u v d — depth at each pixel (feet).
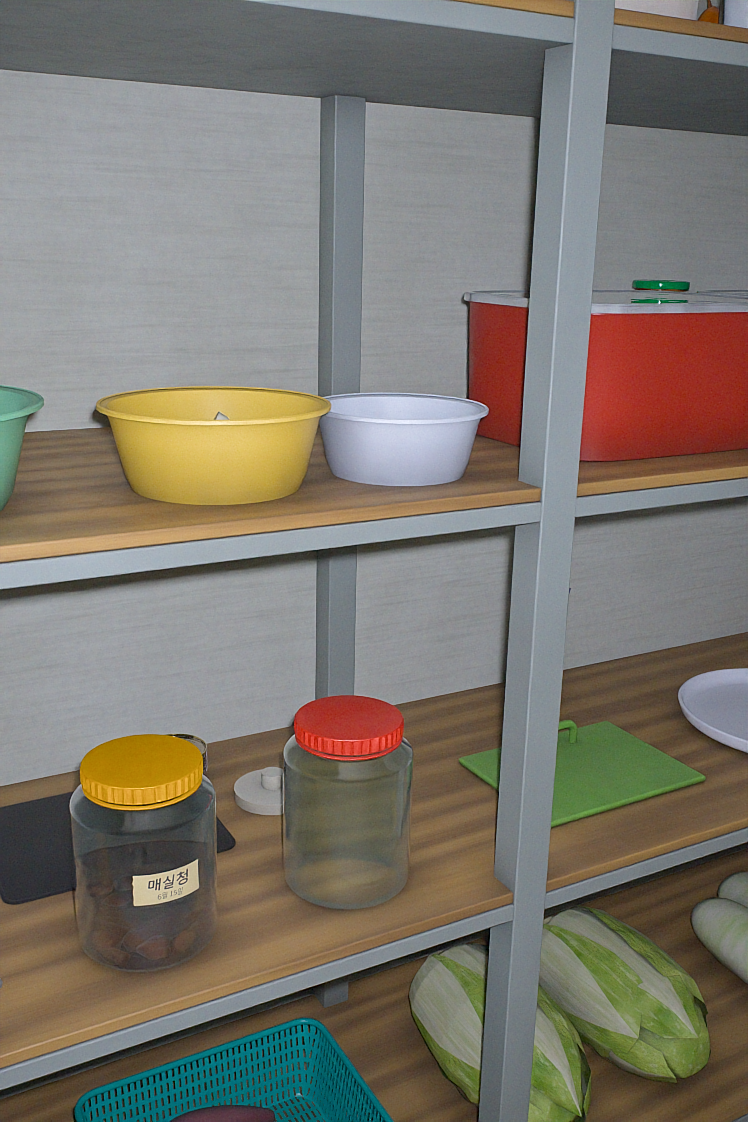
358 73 3.337
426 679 4.934
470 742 4.483
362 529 2.823
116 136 3.684
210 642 4.356
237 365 4.106
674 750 4.455
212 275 3.969
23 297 3.675
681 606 5.614
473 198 4.406
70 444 3.549
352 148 3.939
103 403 2.921
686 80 3.320
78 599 4.045
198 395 3.217
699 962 5.328
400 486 3.061
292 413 3.149
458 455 3.098
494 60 3.036
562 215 2.865
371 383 4.402
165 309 3.918
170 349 3.965
